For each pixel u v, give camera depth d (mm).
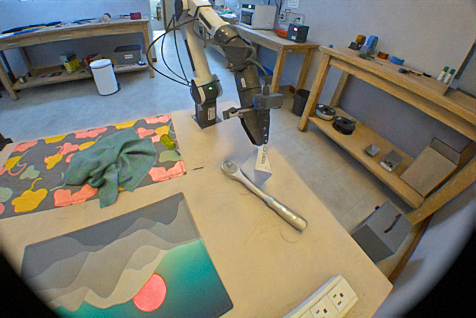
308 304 207
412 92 844
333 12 1697
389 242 606
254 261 288
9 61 2026
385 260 761
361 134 1450
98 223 309
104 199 356
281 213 356
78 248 260
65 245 258
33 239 249
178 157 494
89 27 1863
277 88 2040
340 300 206
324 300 209
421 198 883
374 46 1319
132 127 581
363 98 1593
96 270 237
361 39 1377
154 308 208
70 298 191
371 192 1170
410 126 1224
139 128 583
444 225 660
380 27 1314
